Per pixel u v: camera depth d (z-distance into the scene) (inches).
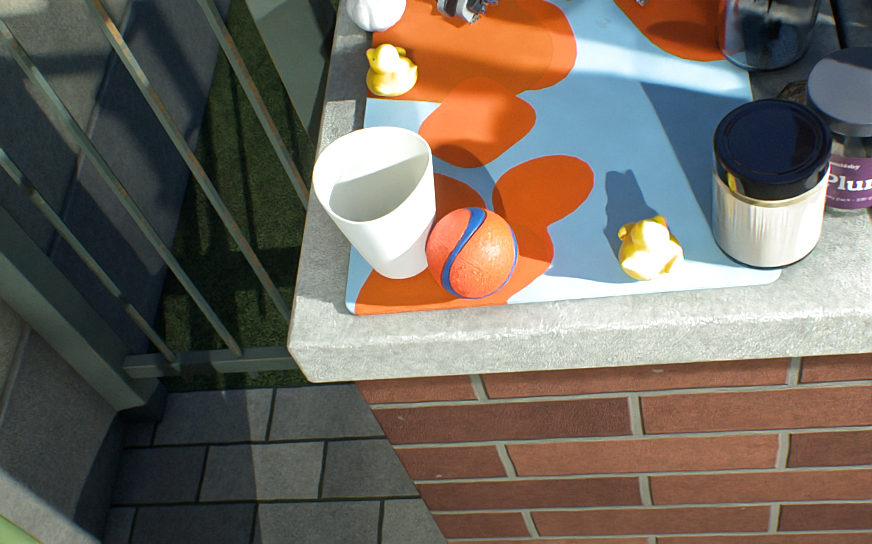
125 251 70.07
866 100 26.15
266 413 67.36
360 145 29.21
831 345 28.73
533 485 40.87
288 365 62.61
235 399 68.44
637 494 41.08
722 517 42.60
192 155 47.43
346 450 64.68
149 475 66.58
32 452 58.18
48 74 63.38
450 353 30.19
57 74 64.36
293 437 65.97
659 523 43.50
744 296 28.26
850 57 27.02
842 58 27.06
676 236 29.58
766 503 41.16
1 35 41.59
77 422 62.84
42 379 59.62
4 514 55.34
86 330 60.28
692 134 31.49
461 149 33.05
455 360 30.51
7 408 56.26
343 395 66.93
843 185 27.74
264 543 62.34
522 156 32.38
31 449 58.10
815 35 32.90
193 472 66.04
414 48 36.07
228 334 60.74
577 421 36.05
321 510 62.78
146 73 74.93
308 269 31.85
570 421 36.08
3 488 55.42
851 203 28.26
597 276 29.37
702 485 40.03
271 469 65.02
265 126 45.28
